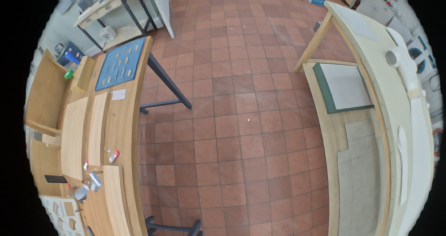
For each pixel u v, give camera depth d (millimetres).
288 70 1419
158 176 1136
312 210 1031
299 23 1664
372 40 517
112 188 319
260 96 1336
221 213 1052
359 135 1006
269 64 1439
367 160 937
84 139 376
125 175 350
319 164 1150
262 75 1400
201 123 1270
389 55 476
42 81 232
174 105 1321
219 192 1105
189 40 1557
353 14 587
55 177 252
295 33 1593
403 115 384
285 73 1408
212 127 1259
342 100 1007
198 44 1532
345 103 999
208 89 1361
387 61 469
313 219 1002
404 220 213
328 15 672
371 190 849
